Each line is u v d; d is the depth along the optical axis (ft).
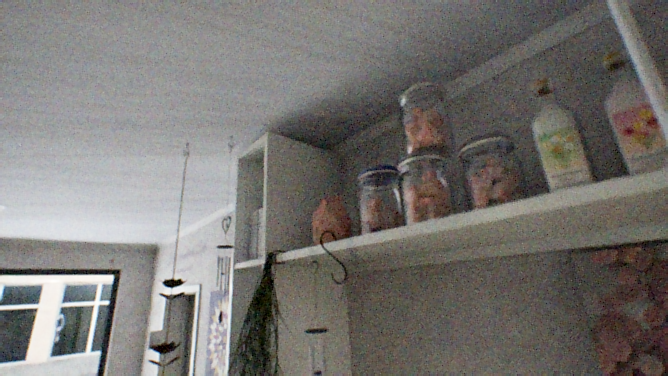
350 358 3.616
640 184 1.191
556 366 2.189
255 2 2.190
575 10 2.384
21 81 2.845
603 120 2.224
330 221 3.094
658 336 1.775
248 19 2.322
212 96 3.191
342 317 3.701
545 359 2.243
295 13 2.292
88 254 10.631
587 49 2.371
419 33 2.528
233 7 2.220
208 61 2.716
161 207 6.935
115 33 2.386
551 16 2.427
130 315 10.931
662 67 2.037
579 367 2.096
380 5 2.261
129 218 7.721
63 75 2.796
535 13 2.393
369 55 2.738
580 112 2.337
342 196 4.233
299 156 3.943
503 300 2.516
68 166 4.645
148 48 2.544
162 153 4.380
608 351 1.920
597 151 2.220
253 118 3.625
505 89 2.795
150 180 5.343
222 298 6.416
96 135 3.824
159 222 8.267
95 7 2.168
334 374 3.420
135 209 6.989
